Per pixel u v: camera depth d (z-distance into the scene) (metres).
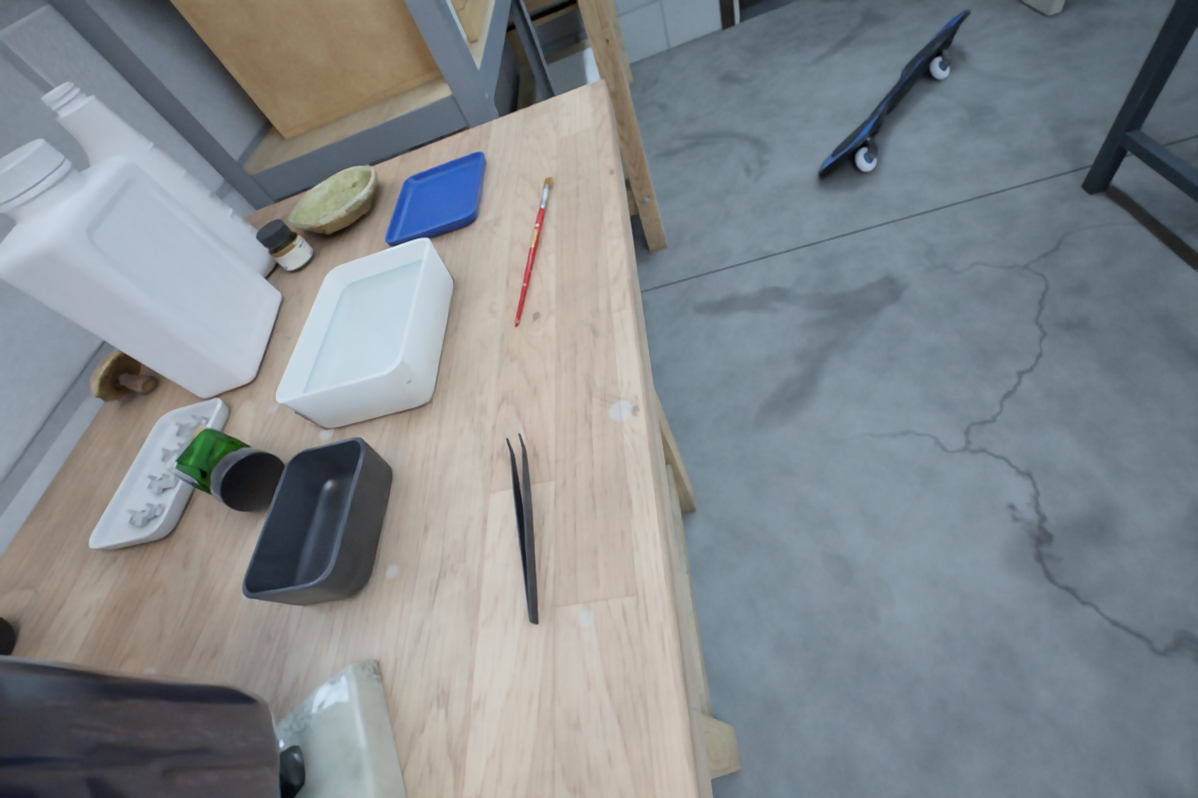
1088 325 1.126
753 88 2.136
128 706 0.155
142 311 0.360
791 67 2.136
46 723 0.134
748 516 1.121
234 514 0.348
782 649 0.959
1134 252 1.190
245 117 0.761
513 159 0.519
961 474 1.034
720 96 2.183
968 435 1.073
